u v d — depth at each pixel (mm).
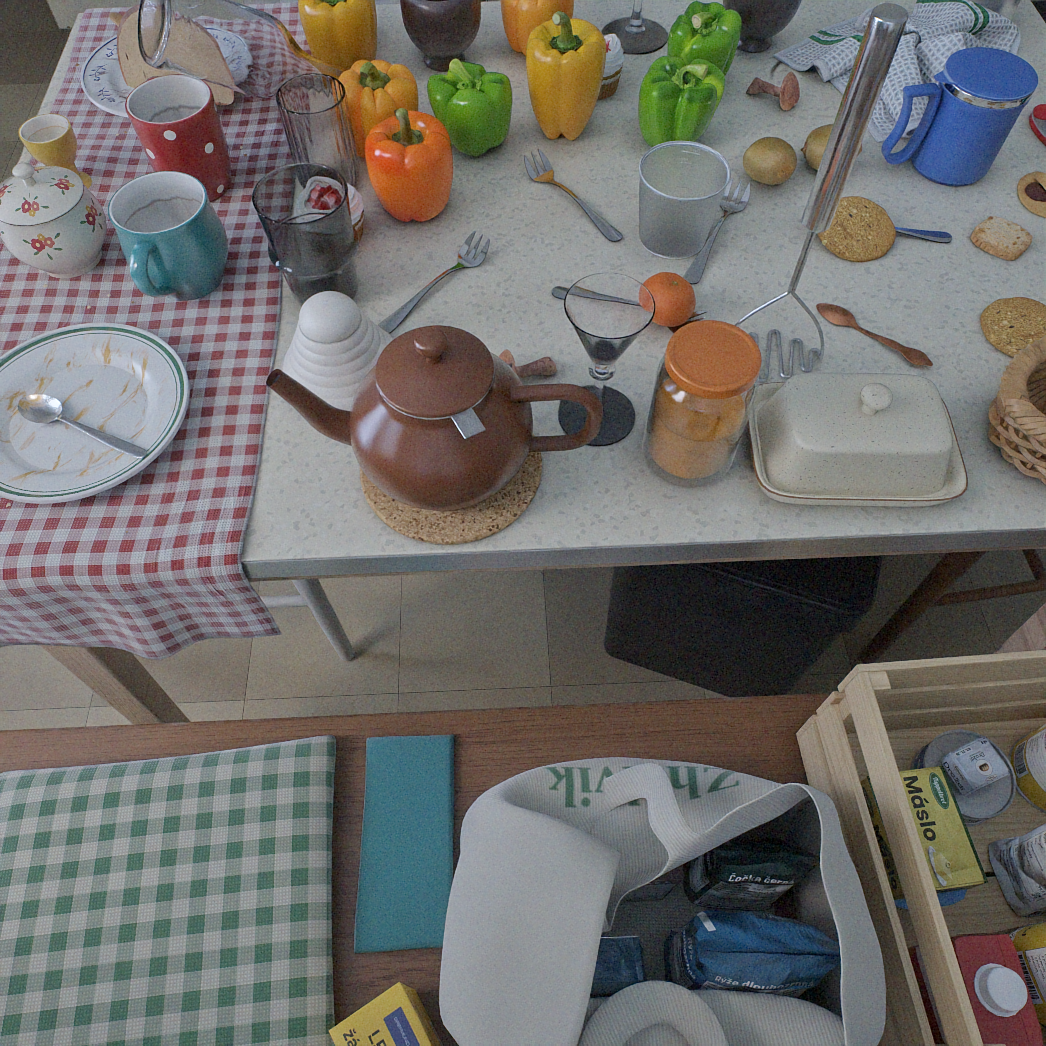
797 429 661
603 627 1461
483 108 858
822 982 725
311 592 1216
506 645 1445
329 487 700
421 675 1417
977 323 792
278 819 812
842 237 837
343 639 1366
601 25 1054
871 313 799
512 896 642
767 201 882
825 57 975
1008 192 888
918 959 708
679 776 751
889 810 682
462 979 628
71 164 868
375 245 850
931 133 867
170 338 785
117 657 941
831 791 802
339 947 794
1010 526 679
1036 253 841
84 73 969
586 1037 622
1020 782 842
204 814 814
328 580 1510
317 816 821
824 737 808
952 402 744
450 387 585
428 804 851
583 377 760
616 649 1383
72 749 891
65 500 670
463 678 1414
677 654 1313
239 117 957
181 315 800
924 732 880
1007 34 1011
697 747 890
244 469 707
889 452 650
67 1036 721
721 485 700
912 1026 669
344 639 1368
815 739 832
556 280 823
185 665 1428
